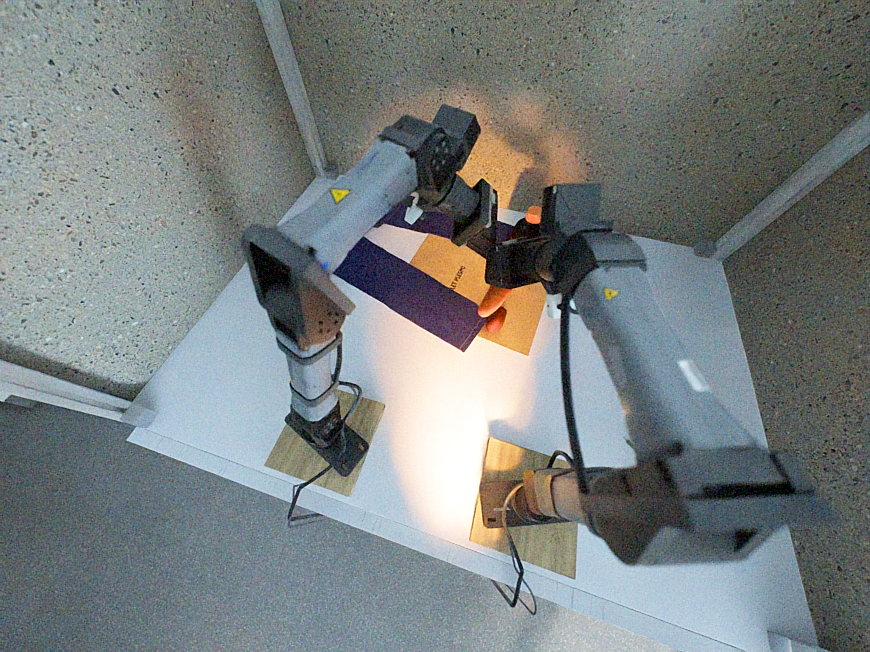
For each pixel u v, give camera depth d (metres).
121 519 1.235
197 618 1.087
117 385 0.642
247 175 0.819
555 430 0.658
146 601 1.108
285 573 1.154
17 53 0.412
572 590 0.525
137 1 0.516
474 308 0.810
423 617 1.095
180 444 0.637
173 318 0.723
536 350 0.756
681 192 0.823
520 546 0.540
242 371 0.719
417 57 0.743
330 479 0.590
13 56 0.410
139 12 0.522
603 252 0.299
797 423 0.605
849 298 0.574
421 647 1.056
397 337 0.770
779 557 0.549
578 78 0.687
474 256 0.909
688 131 0.708
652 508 0.198
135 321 0.643
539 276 0.442
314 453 0.614
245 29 0.709
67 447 1.371
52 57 0.442
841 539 0.498
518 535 0.548
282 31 0.769
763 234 0.798
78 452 1.361
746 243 0.844
